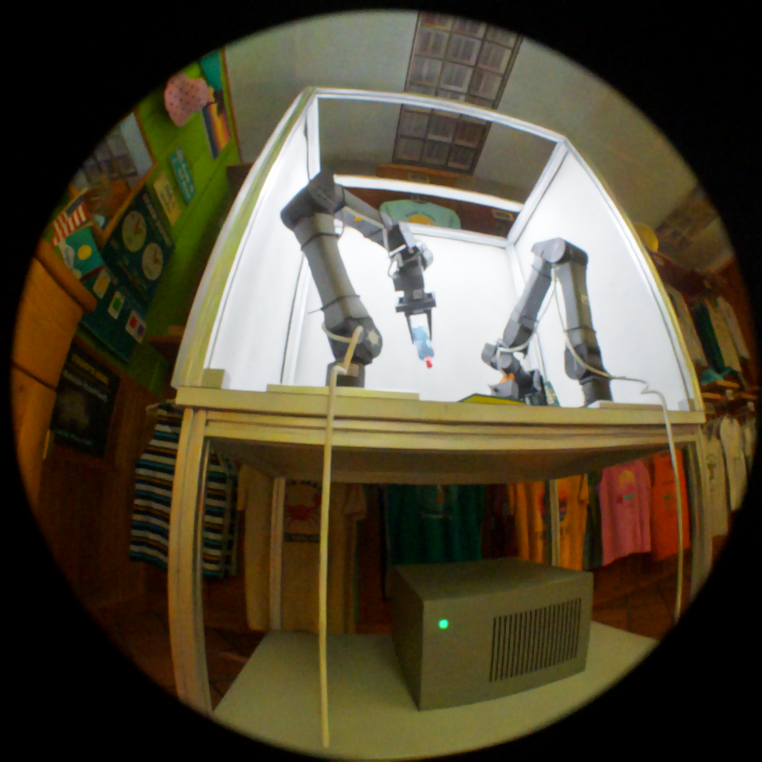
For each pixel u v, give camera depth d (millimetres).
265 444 365
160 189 986
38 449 311
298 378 1008
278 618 701
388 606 1133
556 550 849
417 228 1267
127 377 1017
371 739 276
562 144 809
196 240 1448
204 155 1282
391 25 987
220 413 350
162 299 1223
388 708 363
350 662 539
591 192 763
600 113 1279
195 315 394
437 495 1102
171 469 1009
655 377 592
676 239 2094
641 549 1101
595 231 780
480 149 1757
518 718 294
